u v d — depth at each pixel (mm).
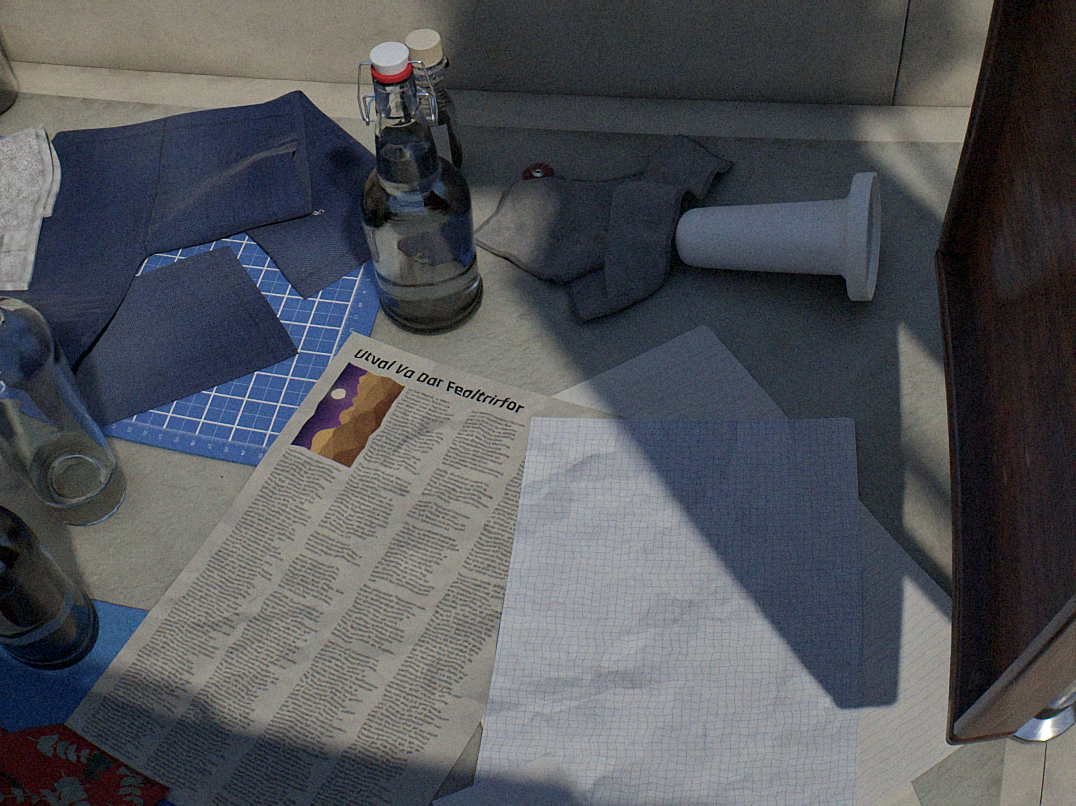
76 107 1068
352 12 1018
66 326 799
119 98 1076
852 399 718
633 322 803
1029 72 561
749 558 625
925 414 696
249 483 707
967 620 464
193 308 837
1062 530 393
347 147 985
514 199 905
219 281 859
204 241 890
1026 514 450
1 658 579
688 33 964
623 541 649
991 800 434
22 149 970
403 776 519
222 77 1090
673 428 717
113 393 771
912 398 709
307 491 700
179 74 1100
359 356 795
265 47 1062
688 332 788
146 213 925
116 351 806
